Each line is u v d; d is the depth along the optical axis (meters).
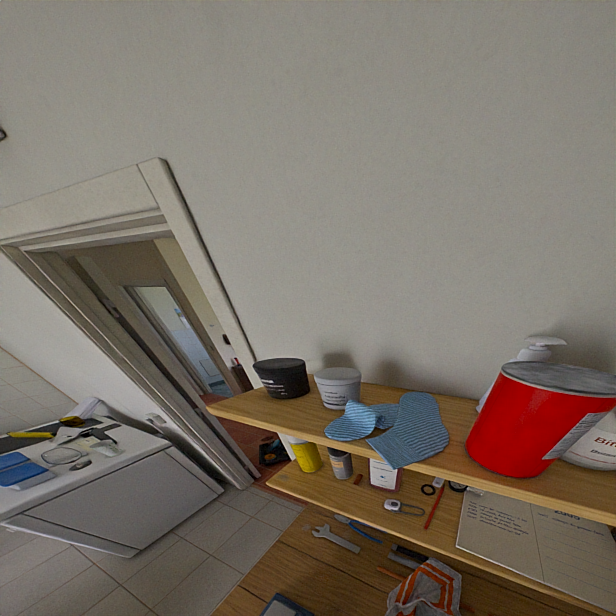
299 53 0.201
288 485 0.504
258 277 0.378
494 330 0.299
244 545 1.343
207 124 0.261
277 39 0.201
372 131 0.217
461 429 0.287
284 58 0.207
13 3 0.252
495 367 0.333
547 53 0.161
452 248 0.256
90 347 0.887
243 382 2.956
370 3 0.173
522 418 0.163
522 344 0.298
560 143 0.184
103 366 0.986
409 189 0.236
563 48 0.157
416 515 0.439
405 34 0.176
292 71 0.210
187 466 1.373
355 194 0.255
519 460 0.188
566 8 0.148
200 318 2.315
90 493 1.005
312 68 0.205
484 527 0.413
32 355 1.323
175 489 1.349
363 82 0.199
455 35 0.169
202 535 1.393
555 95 0.170
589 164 0.185
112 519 1.109
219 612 0.547
